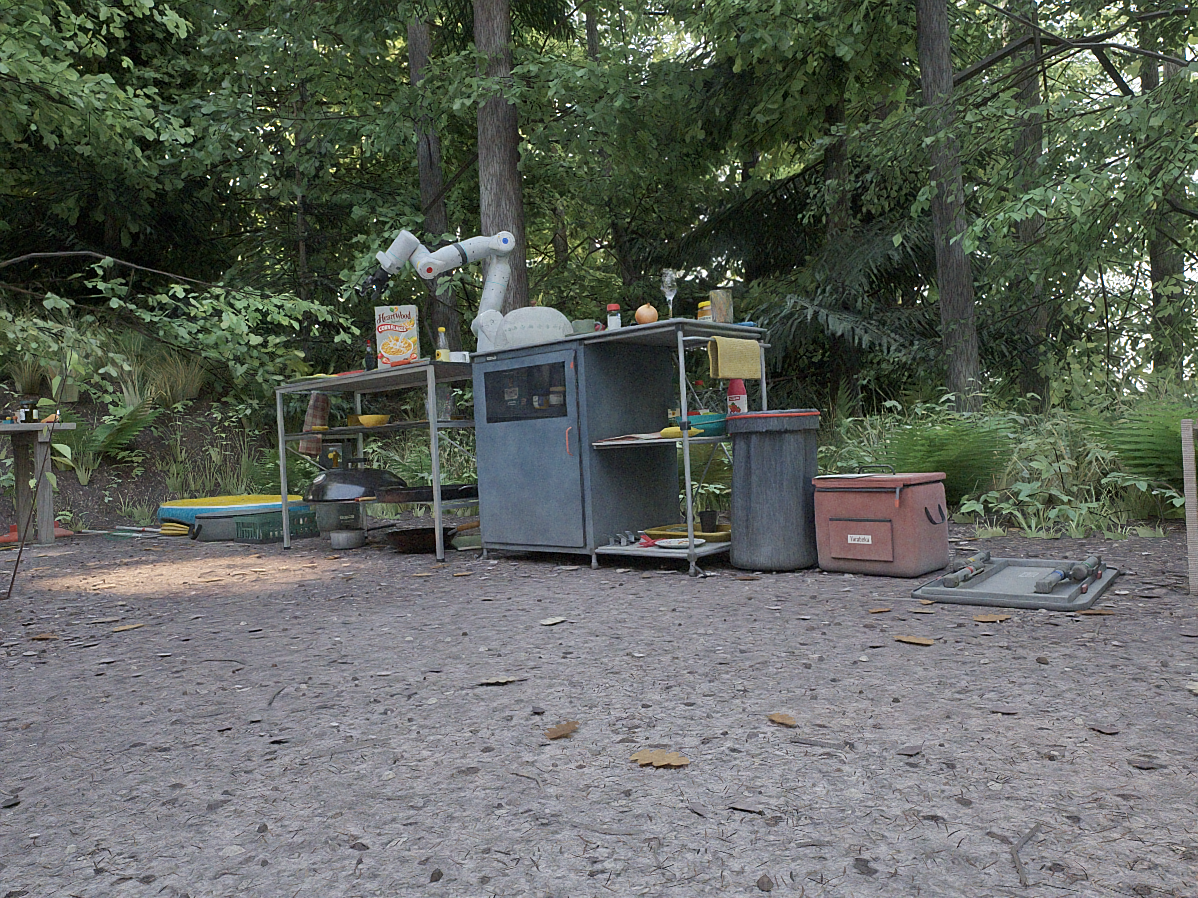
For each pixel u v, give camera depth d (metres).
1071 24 8.404
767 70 5.646
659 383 3.324
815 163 7.587
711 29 5.187
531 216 12.133
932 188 4.386
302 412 8.298
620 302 9.983
